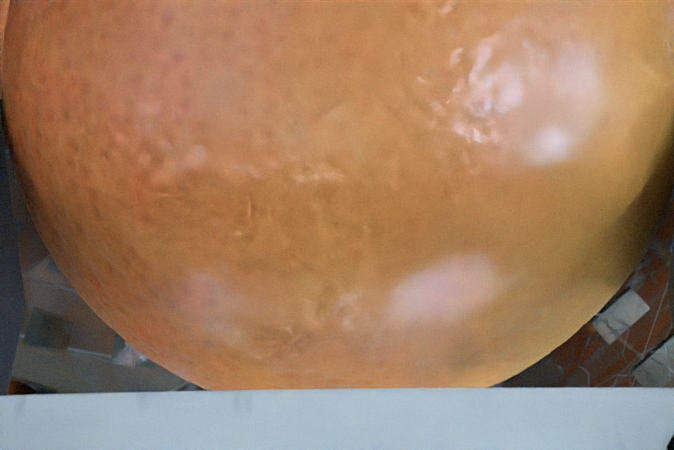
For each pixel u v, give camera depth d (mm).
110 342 373
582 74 181
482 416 139
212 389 205
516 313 189
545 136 179
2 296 205
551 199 182
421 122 175
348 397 141
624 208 190
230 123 176
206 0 176
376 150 175
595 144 183
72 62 185
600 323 419
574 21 180
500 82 176
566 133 180
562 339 202
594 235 188
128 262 188
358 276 180
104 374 368
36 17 190
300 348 188
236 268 182
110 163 183
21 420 139
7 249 209
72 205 190
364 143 174
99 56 182
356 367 190
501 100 176
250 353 190
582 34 181
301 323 184
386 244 178
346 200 176
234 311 185
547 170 180
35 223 204
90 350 371
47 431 138
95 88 182
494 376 201
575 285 192
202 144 177
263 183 176
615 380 335
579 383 340
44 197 195
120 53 180
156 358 203
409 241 178
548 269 187
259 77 174
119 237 187
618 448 136
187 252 183
